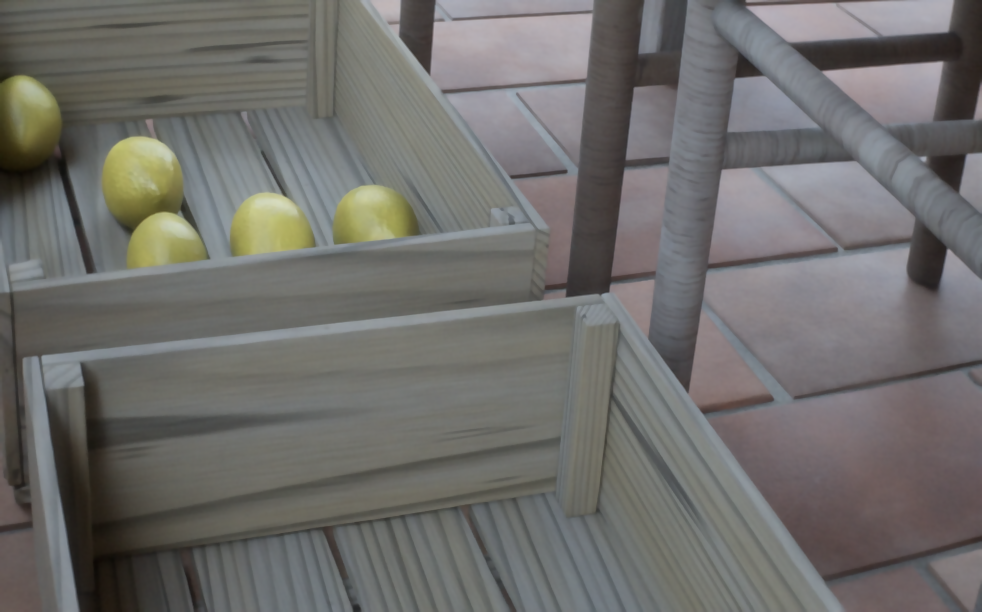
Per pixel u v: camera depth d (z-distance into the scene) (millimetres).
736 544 655
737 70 929
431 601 728
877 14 1554
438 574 745
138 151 970
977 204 1196
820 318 1021
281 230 915
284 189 1077
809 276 1068
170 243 892
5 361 732
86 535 692
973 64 1004
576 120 1246
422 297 812
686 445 694
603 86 890
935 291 1069
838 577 801
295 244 916
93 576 703
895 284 1071
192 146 1105
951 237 594
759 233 1113
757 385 943
